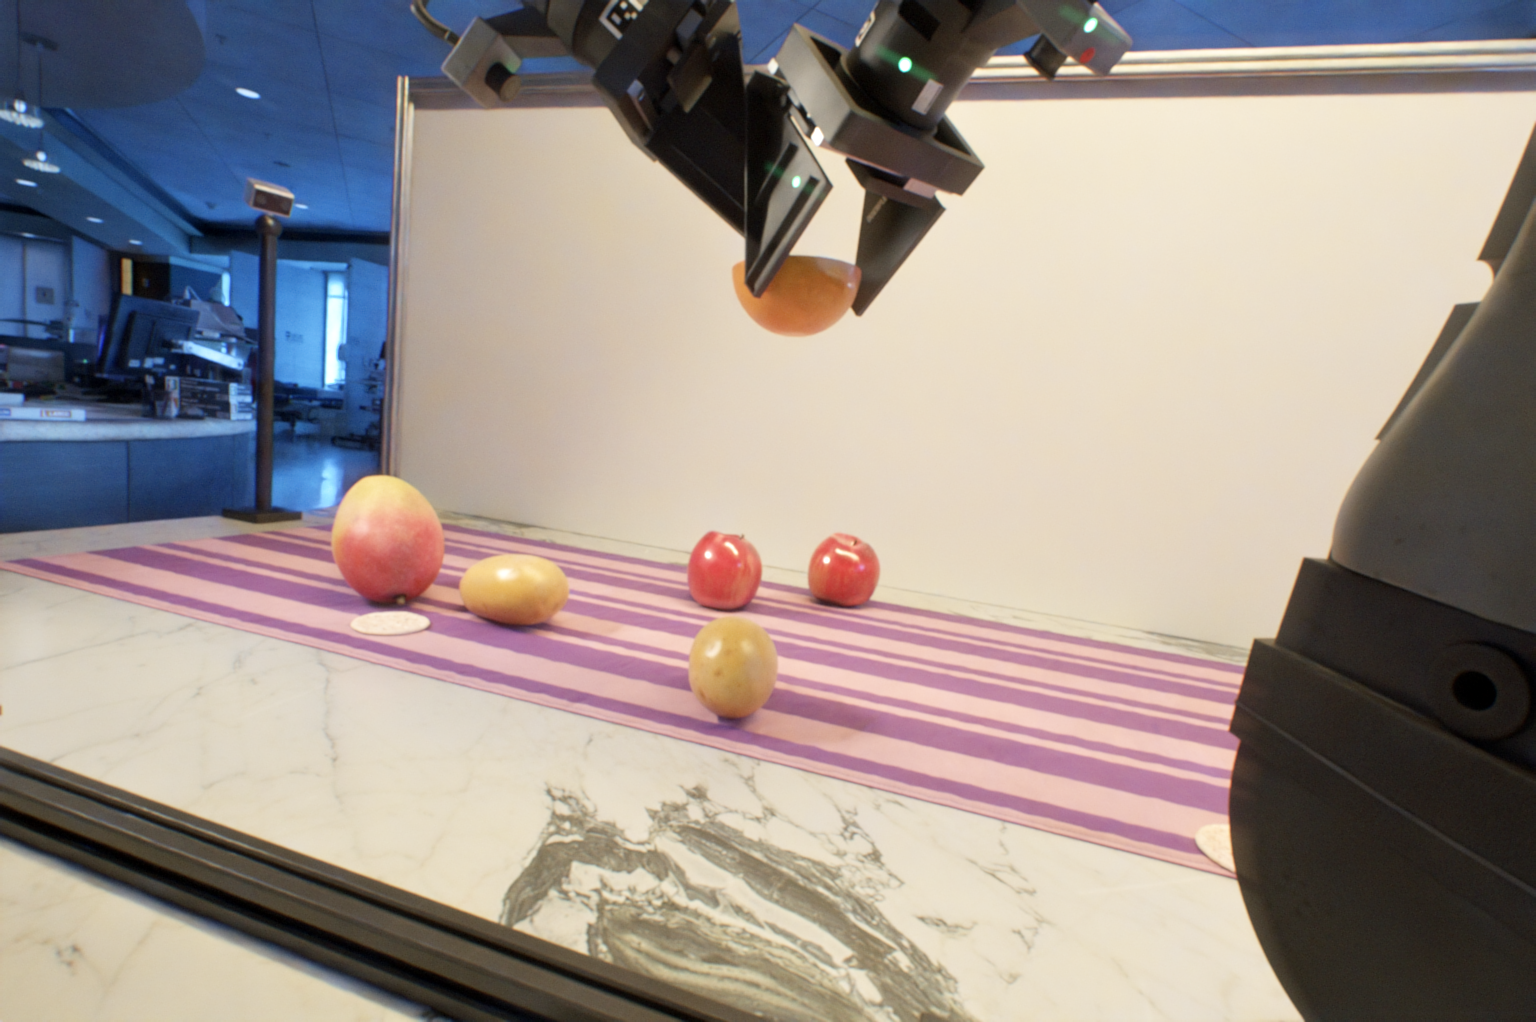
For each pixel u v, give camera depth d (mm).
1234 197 789
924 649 680
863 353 922
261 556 745
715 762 416
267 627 546
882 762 437
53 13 3214
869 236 446
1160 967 288
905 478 921
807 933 284
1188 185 800
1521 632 90
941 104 364
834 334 931
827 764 427
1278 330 788
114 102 4297
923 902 311
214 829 274
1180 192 803
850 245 914
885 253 437
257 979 235
